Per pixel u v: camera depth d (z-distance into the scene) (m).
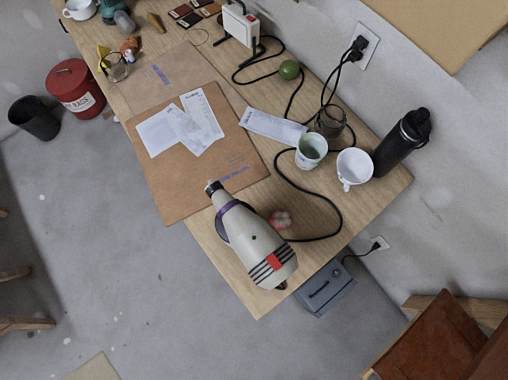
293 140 0.781
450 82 0.499
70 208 1.595
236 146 0.769
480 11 0.278
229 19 0.794
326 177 0.754
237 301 1.460
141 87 0.835
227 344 1.377
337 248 0.689
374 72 0.663
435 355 0.688
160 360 1.327
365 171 0.721
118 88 0.833
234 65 0.878
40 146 1.737
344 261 1.552
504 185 0.518
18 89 1.574
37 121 1.558
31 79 1.587
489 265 0.679
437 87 0.533
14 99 1.602
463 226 0.694
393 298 1.435
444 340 0.702
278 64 0.885
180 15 0.953
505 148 0.474
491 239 0.627
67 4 0.925
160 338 1.369
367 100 0.750
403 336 0.708
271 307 0.636
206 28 0.939
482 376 0.432
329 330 1.417
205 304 1.447
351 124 0.815
